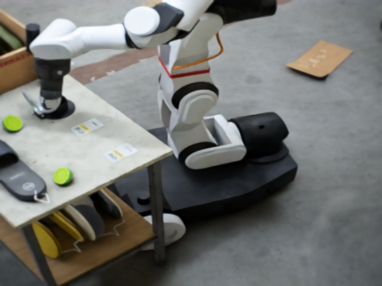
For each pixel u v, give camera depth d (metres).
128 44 1.522
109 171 1.709
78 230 2.062
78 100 1.905
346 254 2.375
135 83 3.053
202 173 2.445
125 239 2.126
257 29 3.370
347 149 2.759
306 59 3.189
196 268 2.330
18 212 1.608
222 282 2.288
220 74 3.105
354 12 3.501
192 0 1.444
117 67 3.137
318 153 2.742
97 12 3.474
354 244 2.407
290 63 3.125
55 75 1.687
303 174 2.657
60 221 2.098
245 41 3.294
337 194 2.582
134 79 3.074
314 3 3.557
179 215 2.359
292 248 2.395
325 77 3.098
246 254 2.375
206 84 2.057
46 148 1.766
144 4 3.528
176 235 2.348
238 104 2.955
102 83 3.052
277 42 3.292
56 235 2.133
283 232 2.448
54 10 3.489
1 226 2.155
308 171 2.669
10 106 1.886
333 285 2.278
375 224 2.474
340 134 2.823
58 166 1.720
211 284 2.282
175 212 2.333
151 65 3.150
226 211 2.440
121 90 3.017
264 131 2.385
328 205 2.542
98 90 3.017
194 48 1.873
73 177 1.693
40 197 1.632
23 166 1.687
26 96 1.917
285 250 2.388
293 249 2.392
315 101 2.975
